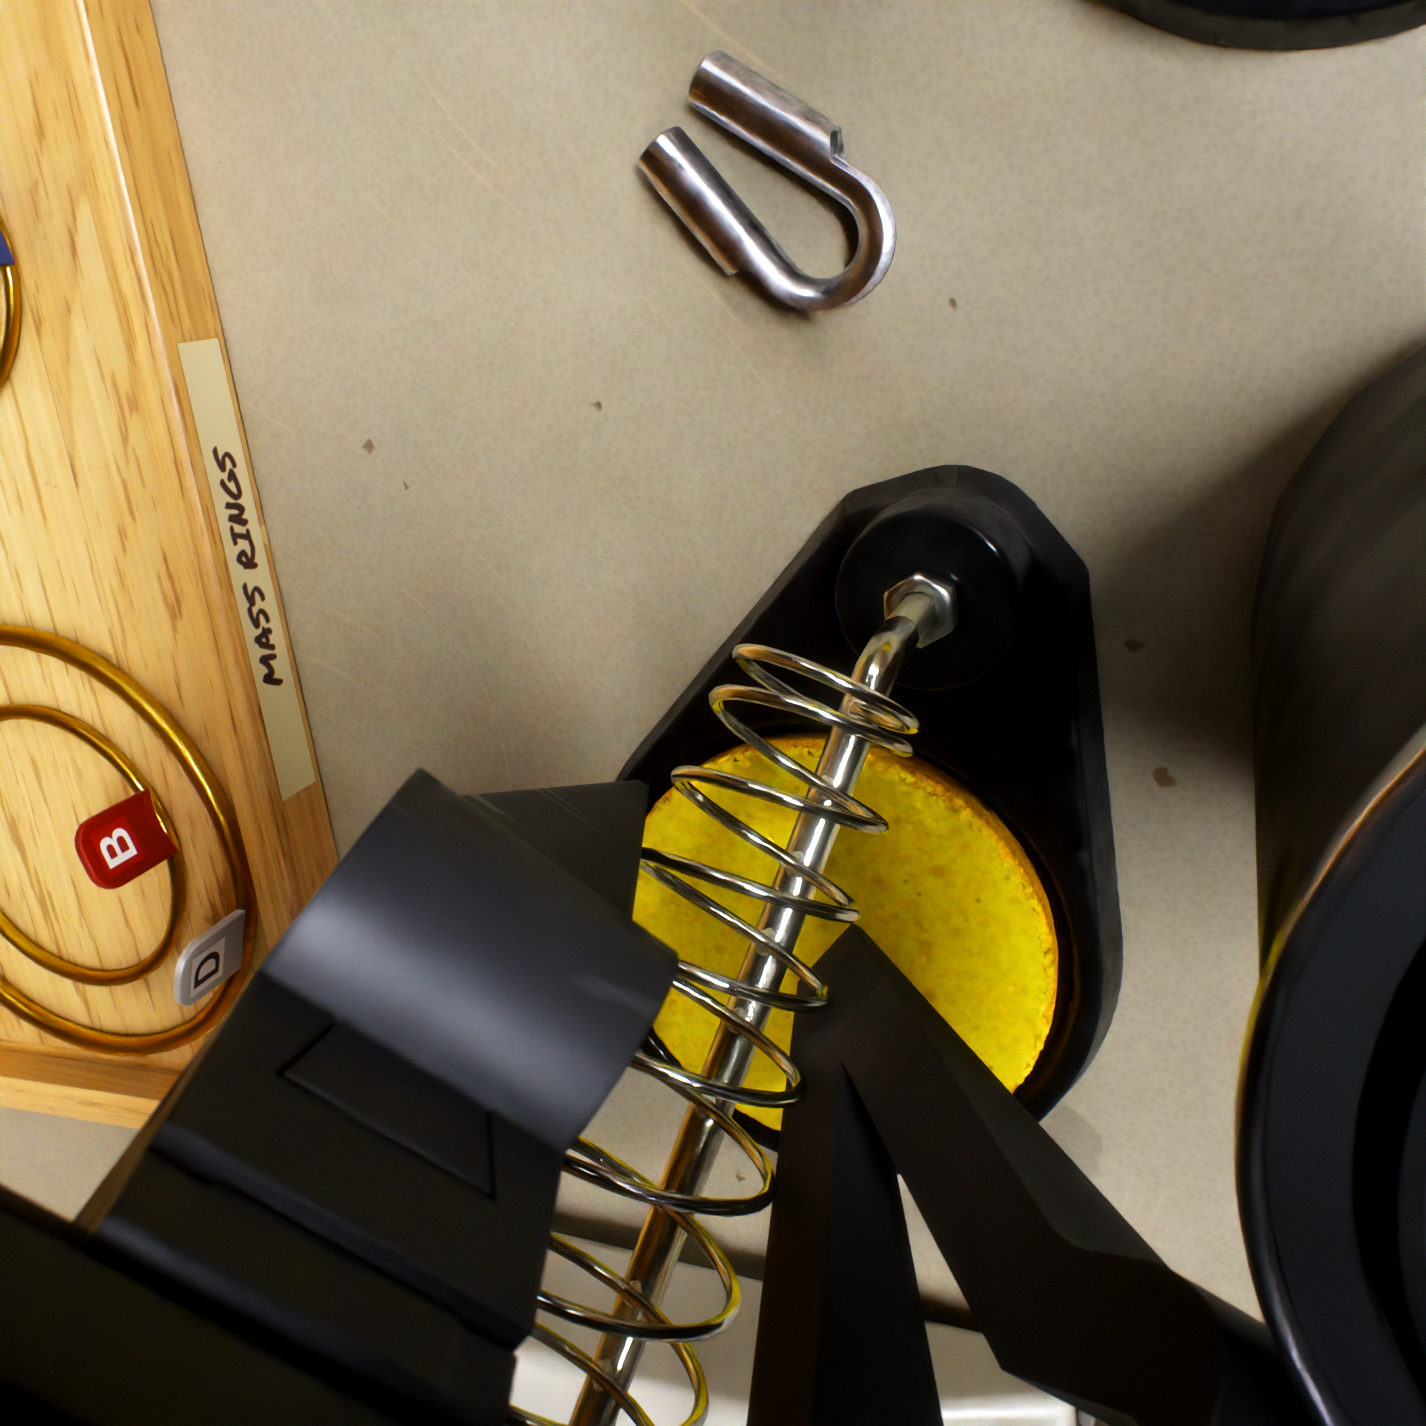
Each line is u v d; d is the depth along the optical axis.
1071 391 0.179
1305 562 0.123
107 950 0.279
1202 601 0.182
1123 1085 0.210
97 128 0.201
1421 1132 0.067
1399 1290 0.075
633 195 0.192
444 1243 0.061
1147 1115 0.211
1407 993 0.070
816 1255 0.123
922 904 0.198
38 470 0.243
